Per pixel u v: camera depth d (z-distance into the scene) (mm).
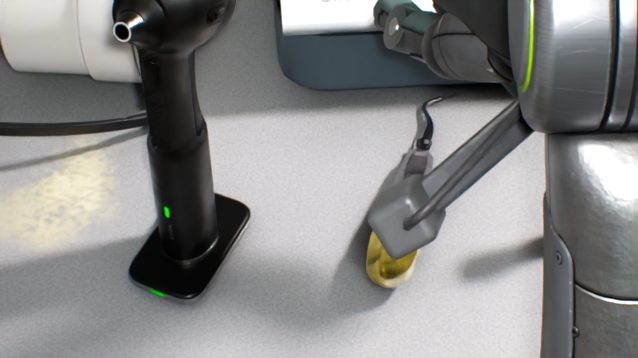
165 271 750
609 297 435
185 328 736
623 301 434
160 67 649
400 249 471
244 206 778
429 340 732
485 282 755
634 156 421
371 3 793
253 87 846
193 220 729
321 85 824
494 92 844
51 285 753
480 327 737
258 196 793
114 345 729
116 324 737
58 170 804
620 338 439
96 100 839
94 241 772
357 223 781
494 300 748
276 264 763
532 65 411
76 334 733
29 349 727
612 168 421
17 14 797
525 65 418
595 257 431
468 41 567
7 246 770
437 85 848
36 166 806
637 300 433
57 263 762
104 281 755
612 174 421
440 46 590
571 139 425
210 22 638
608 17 396
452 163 482
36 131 785
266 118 830
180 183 705
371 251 738
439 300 748
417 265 763
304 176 802
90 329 735
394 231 469
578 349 448
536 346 729
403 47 646
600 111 413
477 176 484
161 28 623
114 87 846
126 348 728
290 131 824
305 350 728
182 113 677
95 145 817
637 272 429
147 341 731
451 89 846
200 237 741
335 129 825
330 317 741
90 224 780
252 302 747
